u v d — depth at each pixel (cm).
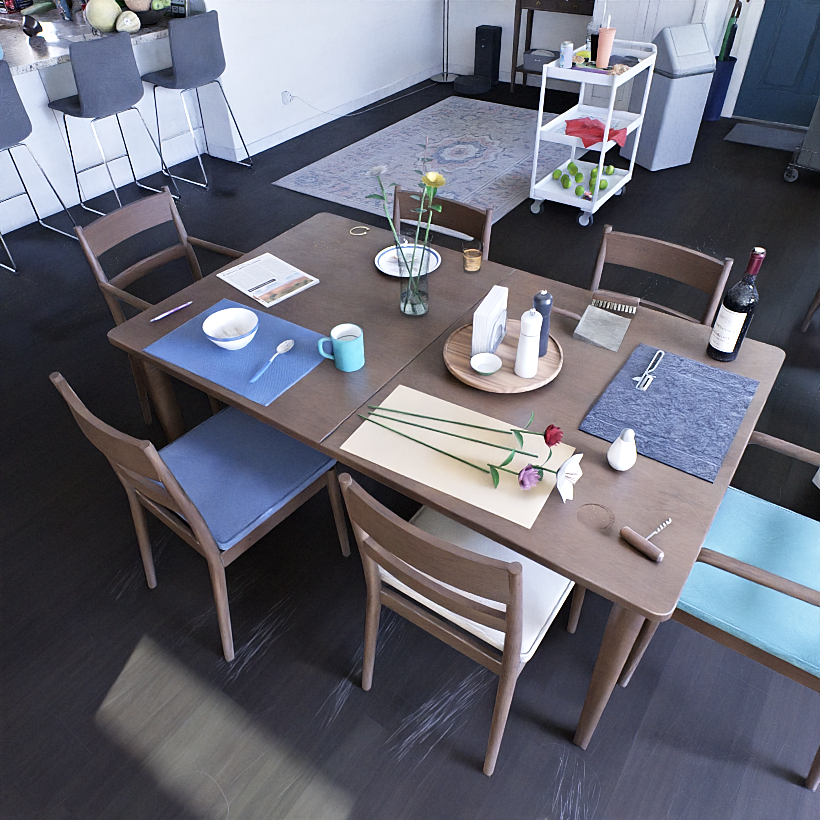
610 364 166.8
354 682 182.7
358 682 182.7
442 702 177.9
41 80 385.5
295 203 424.5
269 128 496.5
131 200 433.8
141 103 441.5
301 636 193.6
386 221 401.7
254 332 171.9
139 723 175.5
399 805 159.2
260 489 175.0
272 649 190.7
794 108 504.4
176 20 383.0
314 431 150.4
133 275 232.1
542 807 158.2
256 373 165.8
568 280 344.1
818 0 461.8
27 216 407.1
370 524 125.6
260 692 181.1
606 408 153.5
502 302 164.4
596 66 357.6
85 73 352.8
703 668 183.5
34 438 261.0
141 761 168.2
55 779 165.4
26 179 398.5
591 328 178.9
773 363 165.7
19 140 341.6
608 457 137.6
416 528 117.3
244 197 433.4
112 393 281.4
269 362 168.5
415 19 590.2
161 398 196.0
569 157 473.0
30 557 217.3
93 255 215.2
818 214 396.1
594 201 372.9
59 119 401.6
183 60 397.6
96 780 165.0
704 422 149.2
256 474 179.1
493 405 155.8
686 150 449.5
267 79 478.0
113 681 184.4
